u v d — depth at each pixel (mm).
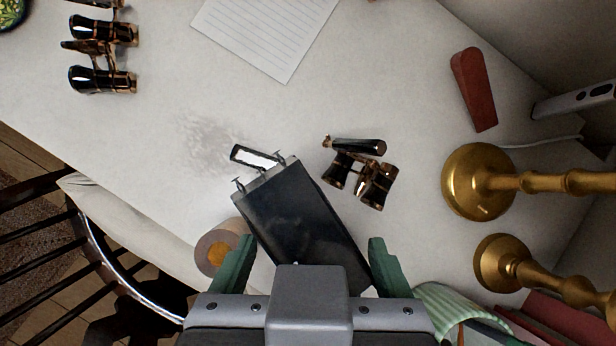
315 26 400
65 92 364
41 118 360
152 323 454
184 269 440
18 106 358
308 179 213
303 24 398
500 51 432
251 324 125
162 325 461
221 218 381
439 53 421
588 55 360
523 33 386
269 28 393
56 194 1091
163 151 375
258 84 391
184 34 382
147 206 371
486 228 423
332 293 113
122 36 350
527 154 433
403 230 408
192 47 382
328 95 401
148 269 1120
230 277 173
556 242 435
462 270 417
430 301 357
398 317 130
